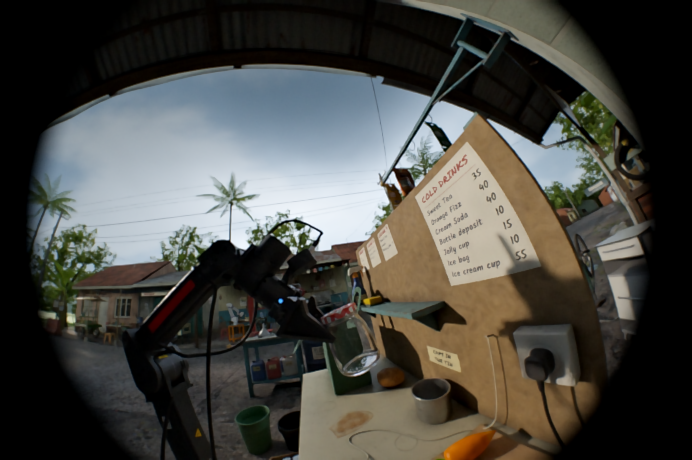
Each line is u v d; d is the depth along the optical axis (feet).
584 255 3.651
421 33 2.730
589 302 0.332
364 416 1.130
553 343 0.405
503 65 3.302
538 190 0.549
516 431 0.458
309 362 6.231
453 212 1.077
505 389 0.628
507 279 0.727
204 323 19.814
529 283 0.608
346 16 2.278
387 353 2.285
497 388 0.681
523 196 0.623
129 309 17.125
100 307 15.139
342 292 26.102
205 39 2.004
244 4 1.701
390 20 2.473
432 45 2.879
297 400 4.726
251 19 2.021
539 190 0.545
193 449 0.365
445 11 0.982
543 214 0.539
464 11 0.715
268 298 0.802
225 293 22.404
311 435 0.959
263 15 2.026
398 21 2.502
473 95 3.832
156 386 0.459
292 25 2.288
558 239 0.479
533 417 0.409
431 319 1.287
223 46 2.219
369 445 0.786
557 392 0.353
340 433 0.958
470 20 0.802
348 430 0.982
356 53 2.956
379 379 1.550
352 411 1.234
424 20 2.486
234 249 0.892
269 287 0.830
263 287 0.824
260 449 2.304
